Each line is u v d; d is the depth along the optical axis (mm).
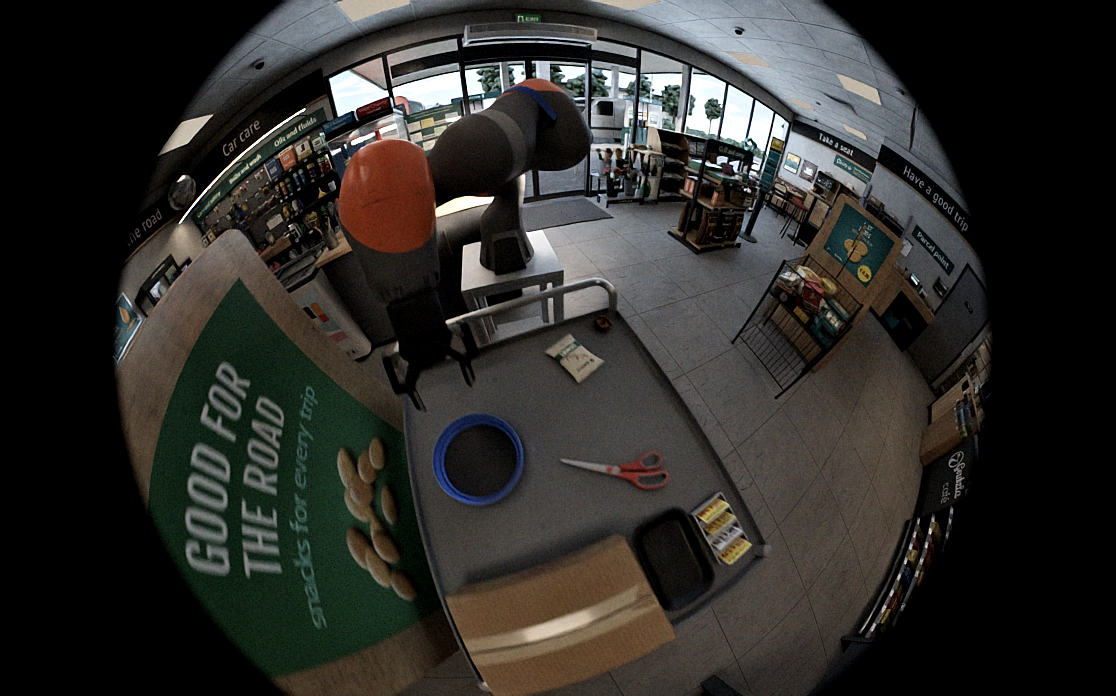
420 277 261
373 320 1490
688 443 447
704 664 404
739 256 2496
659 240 2623
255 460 133
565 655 167
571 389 541
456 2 727
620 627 192
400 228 220
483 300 1359
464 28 1134
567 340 613
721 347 1636
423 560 377
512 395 537
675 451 440
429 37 1088
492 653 165
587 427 486
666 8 790
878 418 994
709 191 2209
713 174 1801
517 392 541
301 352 281
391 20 665
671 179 3262
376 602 188
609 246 2509
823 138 2215
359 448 369
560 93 325
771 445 1137
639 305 1924
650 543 333
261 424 162
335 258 1047
